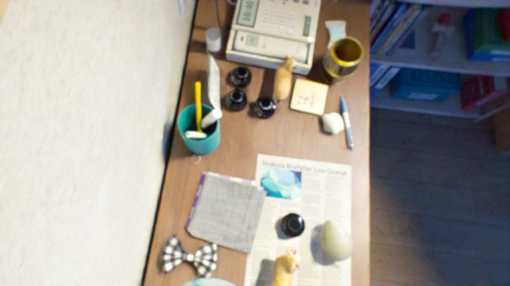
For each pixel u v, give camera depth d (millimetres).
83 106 346
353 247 680
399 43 1188
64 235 342
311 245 678
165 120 692
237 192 694
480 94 1493
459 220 1511
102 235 439
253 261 664
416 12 1041
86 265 403
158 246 665
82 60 334
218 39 747
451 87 1483
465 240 1486
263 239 677
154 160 645
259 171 719
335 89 786
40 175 289
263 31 773
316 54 813
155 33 559
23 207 273
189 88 771
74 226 360
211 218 677
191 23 848
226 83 779
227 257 664
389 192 1535
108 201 444
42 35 270
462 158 1599
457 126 1647
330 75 755
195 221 672
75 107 331
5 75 237
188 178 708
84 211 378
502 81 1431
